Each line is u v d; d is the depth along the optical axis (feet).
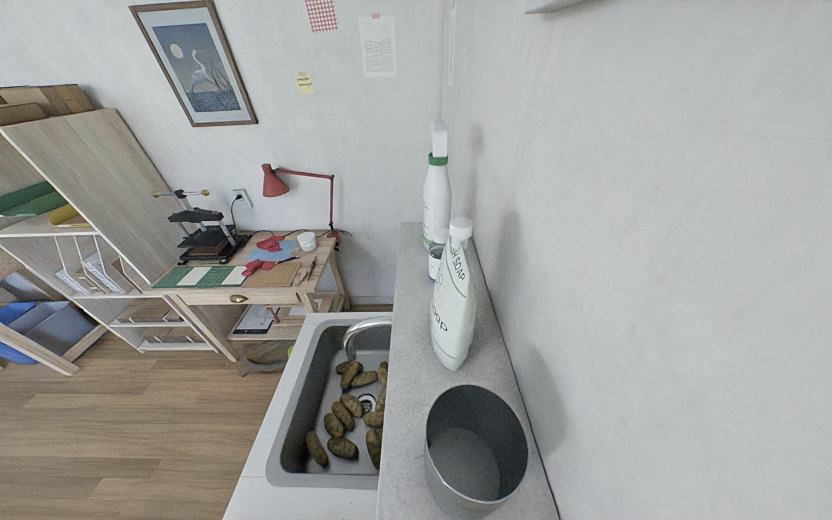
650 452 0.449
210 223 5.503
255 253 4.919
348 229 5.512
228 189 4.984
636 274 0.470
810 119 0.259
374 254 5.940
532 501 0.777
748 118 0.307
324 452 2.392
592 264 0.589
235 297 4.353
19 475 4.398
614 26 0.509
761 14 0.293
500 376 1.079
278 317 5.881
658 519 0.436
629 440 0.494
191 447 4.595
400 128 4.209
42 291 6.705
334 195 5.009
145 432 4.823
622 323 0.505
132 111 4.148
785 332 0.280
